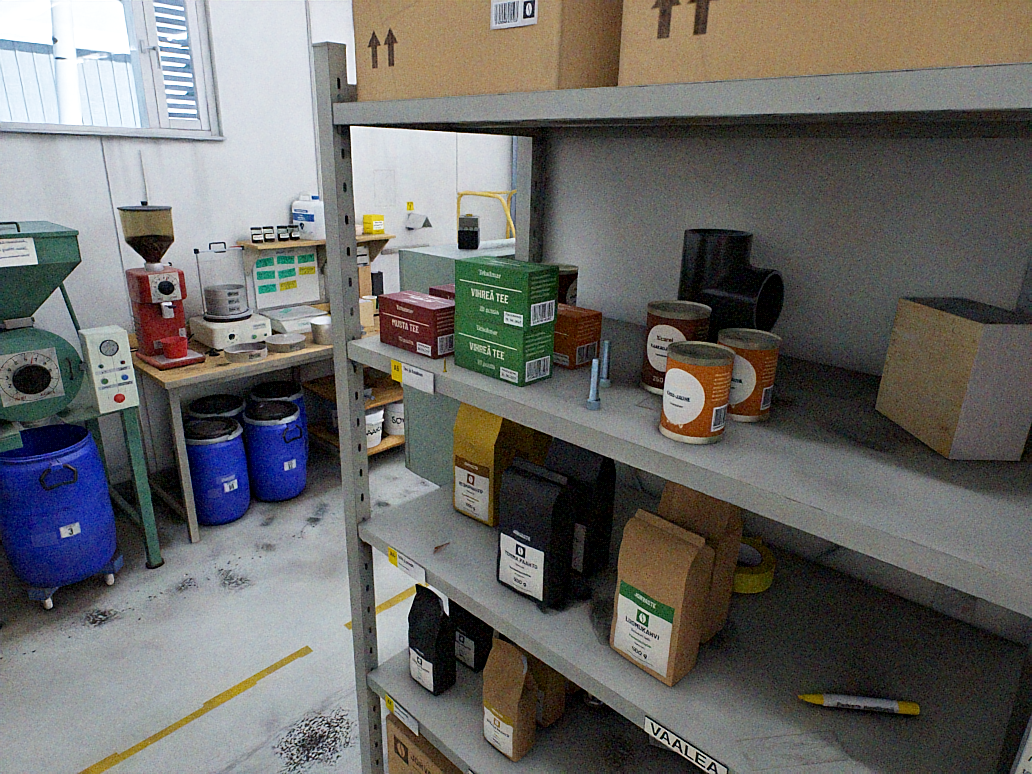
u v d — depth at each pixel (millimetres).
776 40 583
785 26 576
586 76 754
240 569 3033
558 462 1057
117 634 2607
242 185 3661
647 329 887
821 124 959
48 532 2598
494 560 1108
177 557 3109
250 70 3545
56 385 2588
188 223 3500
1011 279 869
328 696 2338
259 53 3559
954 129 853
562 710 1227
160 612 2738
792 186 1032
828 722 803
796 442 744
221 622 2690
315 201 3798
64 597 2812
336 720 2239
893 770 742
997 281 880
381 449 3975
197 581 2941
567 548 991
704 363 702
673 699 831
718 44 617
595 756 1152
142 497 2914
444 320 1004
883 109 499
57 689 2336
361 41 945
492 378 931
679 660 840
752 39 596
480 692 1283
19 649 2516
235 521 3425
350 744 2151
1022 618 948
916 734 790
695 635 853
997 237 869
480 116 779
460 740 1176
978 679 878
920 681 871
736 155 1081
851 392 915
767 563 1058
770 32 585
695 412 722
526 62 747
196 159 3452
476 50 795
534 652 936
